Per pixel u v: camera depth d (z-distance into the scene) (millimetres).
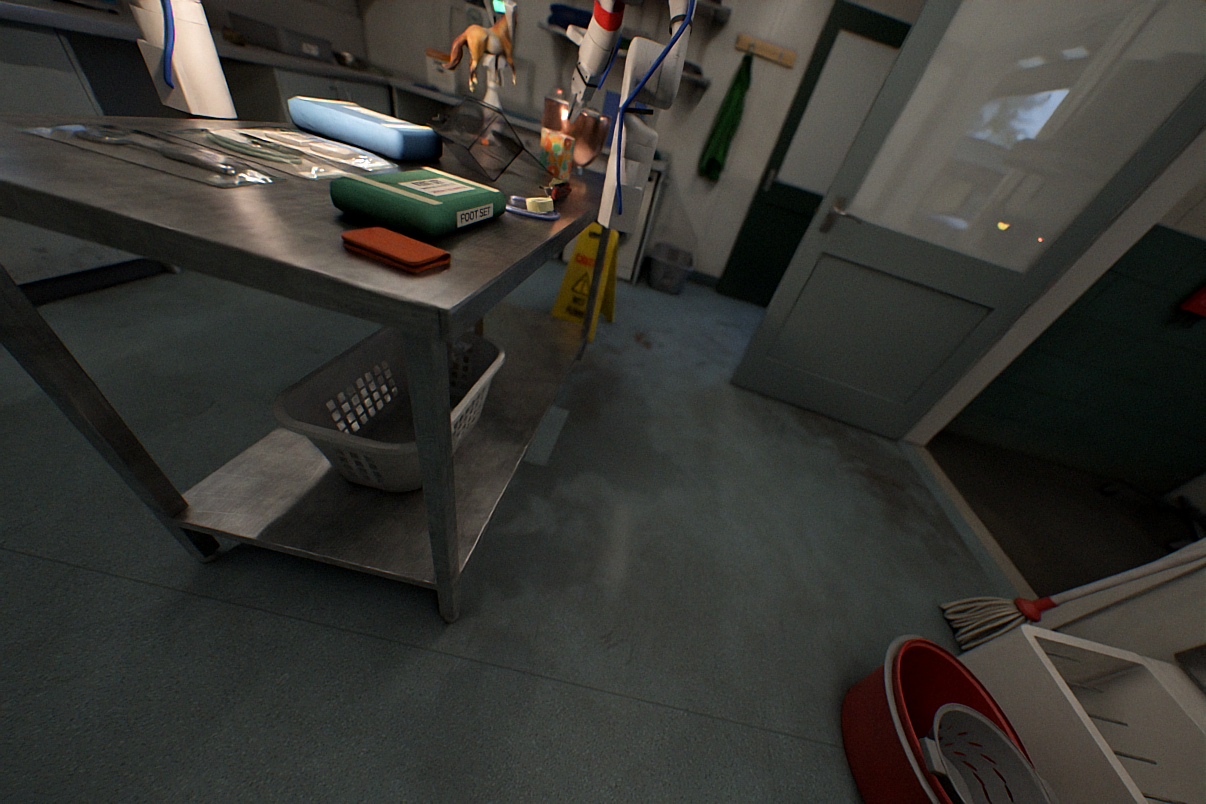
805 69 2682
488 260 520
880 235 1654
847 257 1730
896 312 1827
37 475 943
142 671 729
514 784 739
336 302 403
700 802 788
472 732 781
